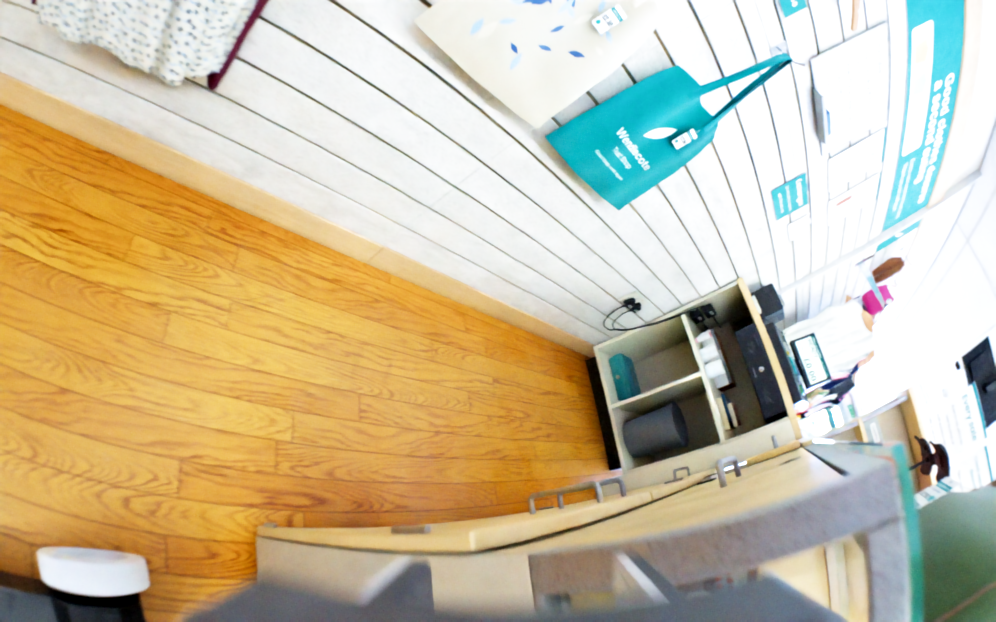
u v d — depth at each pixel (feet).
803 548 0.420
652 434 5.603
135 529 1.422
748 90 2.332
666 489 1.954
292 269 3.178
